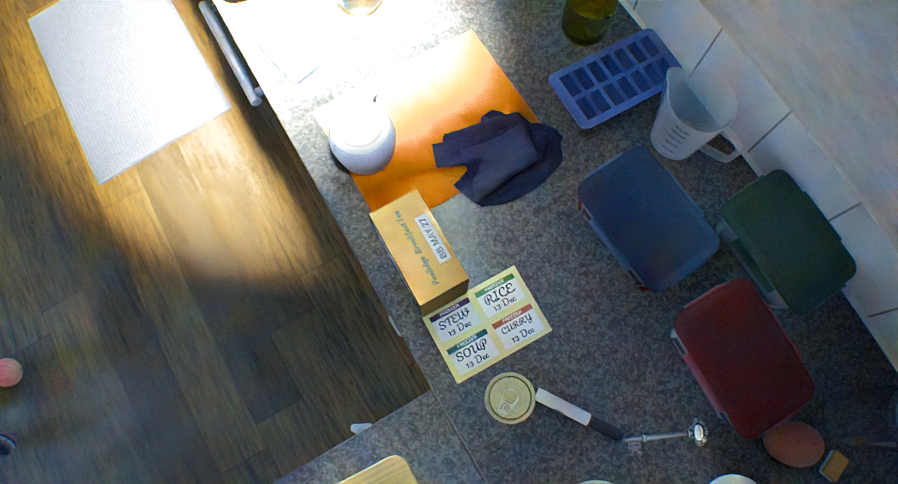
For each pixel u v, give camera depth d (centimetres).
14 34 204.0
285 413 166.3
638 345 81.4
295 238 180.6
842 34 29.3
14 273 178.5
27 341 172.5
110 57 199.5
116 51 200.1
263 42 94.2
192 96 194.2
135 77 197.0
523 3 97.2
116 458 162.9
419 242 76.2
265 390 168.1
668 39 91.8
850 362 80.2
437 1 97.5
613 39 95.1
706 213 86.6
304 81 93.5
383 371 169.3
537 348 81.5
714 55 84.1
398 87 92.8
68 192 185.9
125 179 186.8
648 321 82.3
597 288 83.7
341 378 168.9
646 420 78.6
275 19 95.4
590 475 76.8
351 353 170.8
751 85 80.4
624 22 96.0
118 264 179.0
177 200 184.5
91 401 167.4
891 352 79.8
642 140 90.0
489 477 76.9
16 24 205.3
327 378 168.9
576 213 86.9
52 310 175.1
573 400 79.5
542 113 91.4
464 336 82.0
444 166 88.6
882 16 26.6
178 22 202.5
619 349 81.3
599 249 85.3
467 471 77.2
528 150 86.2
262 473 161.7
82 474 161.6
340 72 93.9
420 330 82.4
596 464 77.1
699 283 83.7
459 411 79.3
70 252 180.2
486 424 78.8
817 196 79.3
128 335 172.8
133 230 182.0
